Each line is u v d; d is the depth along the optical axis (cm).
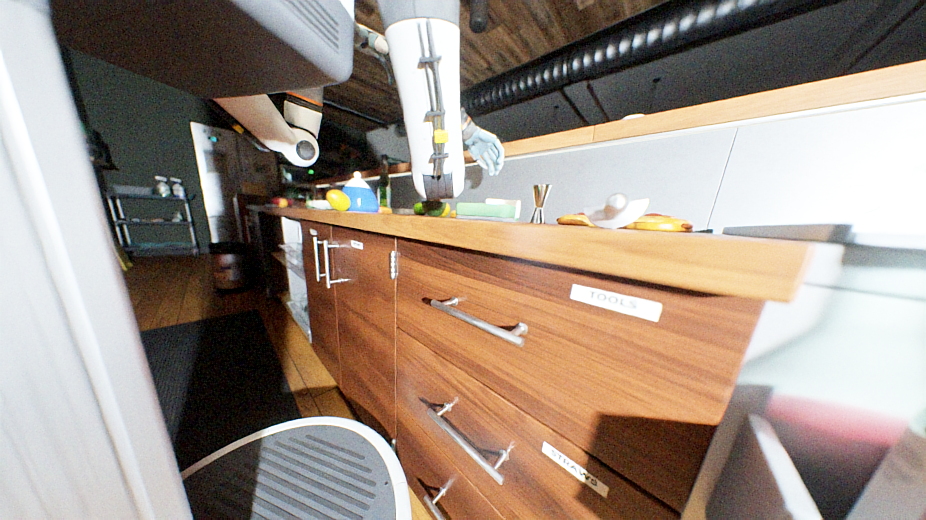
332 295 83.7
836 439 16.5
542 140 75.3
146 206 311.7
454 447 44.5
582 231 21.3
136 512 18.9
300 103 53.1
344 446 52.9
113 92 278.0
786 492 13.4
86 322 15.4
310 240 94.2
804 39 284.1
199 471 46.3
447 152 33.8
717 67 341.3
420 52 25.5
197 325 148.1
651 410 22.1
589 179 69.4
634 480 23.9
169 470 20.2
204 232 355.6
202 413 86.7
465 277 36.8
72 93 244.3
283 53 22.8
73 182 14.3
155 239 322.7
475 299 35.9
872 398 15.4
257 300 193.7
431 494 52.9
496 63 255.7
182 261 303.3
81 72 261.5
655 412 21.9
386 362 60.2
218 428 81.6
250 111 46.1
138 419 18.1
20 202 12.9
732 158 50.2
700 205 54.4
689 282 16.8
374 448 52.9
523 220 85.7
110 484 17.2
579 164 70.7
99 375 16.3
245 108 45.3
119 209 292.2
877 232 15.9
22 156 13.0
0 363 12.9
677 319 20.0
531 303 29.4
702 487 21.8
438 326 43.2
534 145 77.3
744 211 50.0
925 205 37.3
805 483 17.7
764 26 269.7
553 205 77.6
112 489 17.3
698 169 53.9
